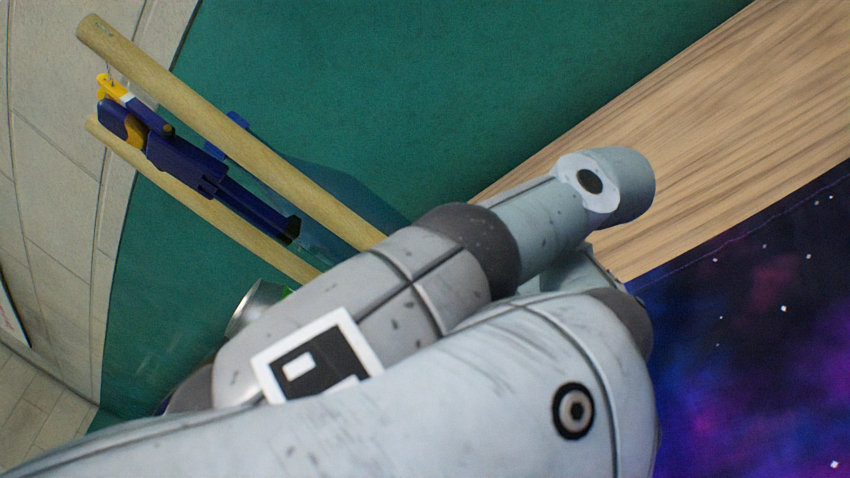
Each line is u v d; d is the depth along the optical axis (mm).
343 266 65
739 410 109
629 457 53
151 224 497
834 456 75
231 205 163
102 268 616
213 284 574
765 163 153
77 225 536
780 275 122
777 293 120
